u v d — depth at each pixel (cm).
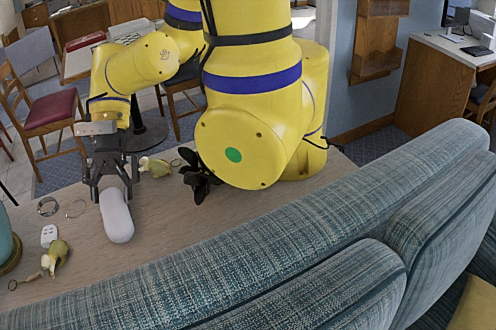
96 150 62.1
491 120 185.4
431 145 67.2
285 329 36.9
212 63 41.9
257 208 65.3
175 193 69.4
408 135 213.5
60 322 36.1
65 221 62.6
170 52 55.3
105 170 63.3
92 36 185.9
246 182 50.9
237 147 47.0
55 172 194.9
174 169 75.8
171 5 57.7
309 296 40.7
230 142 47.0
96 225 62.0
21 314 36.5
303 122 51.9
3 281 47.9
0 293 45.4
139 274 45.2
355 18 150.0
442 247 47.0
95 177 62.6
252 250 47.8
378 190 56.5
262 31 38.2
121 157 63.8
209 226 61.9
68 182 186.5
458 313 61.9
